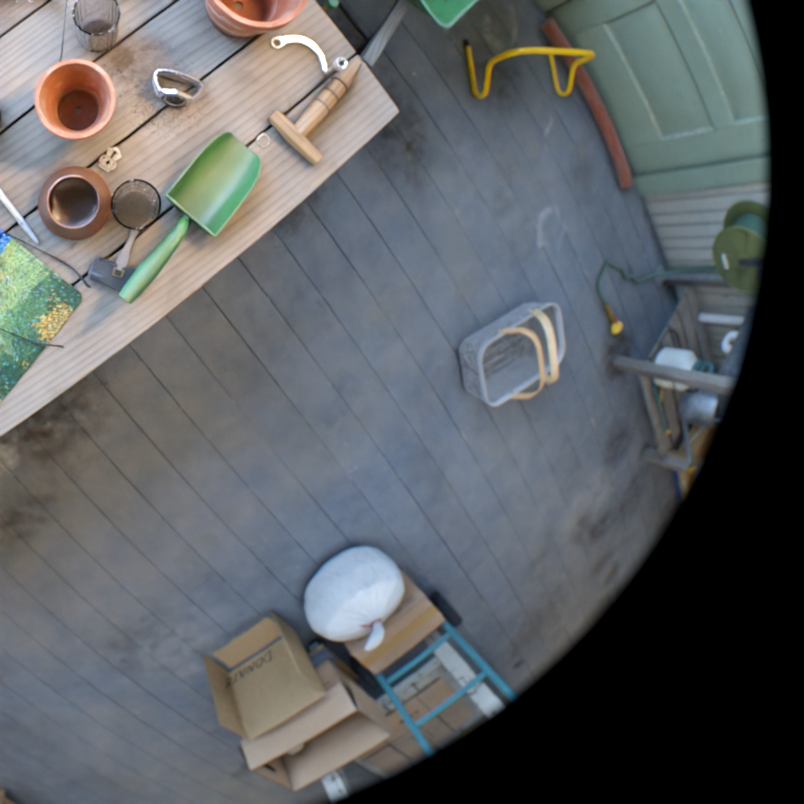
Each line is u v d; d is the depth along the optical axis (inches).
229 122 35.11
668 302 67.15
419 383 66.46
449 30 70.83
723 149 46.96
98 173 34.79
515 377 66.38
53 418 66.06
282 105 35.23
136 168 34.83
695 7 42.81
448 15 47.56
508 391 60.77
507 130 69.62
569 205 68.70
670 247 65.71
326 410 66.21
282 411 66.21
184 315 67.31
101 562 64.19
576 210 68.63
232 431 65.99
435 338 67.01
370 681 54.52
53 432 65.89
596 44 64.59
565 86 70.38
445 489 64.90
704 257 57.44
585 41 66.56
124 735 60.63
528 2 71.53
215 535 64.61
